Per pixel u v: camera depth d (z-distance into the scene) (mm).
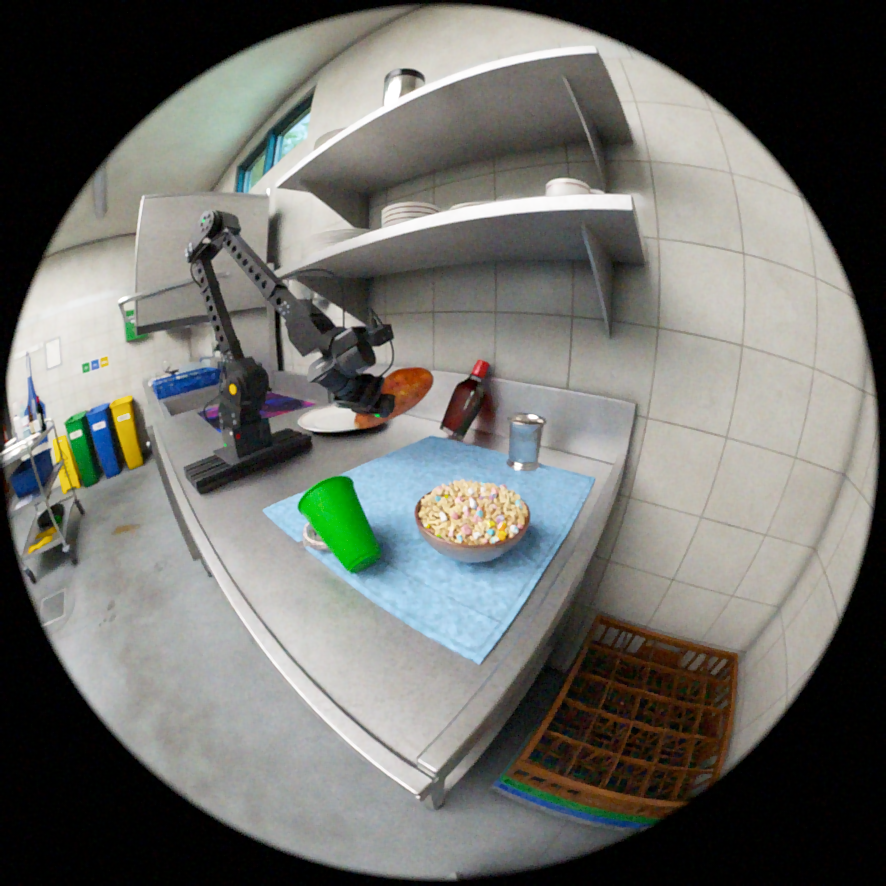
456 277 806
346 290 948
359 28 487
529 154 557
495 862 274
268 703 783
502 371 813
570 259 608
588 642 674
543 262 654
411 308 929
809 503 369
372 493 563
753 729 227
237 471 607
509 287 727
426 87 337
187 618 1050
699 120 259
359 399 594
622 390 637
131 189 1157
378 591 347
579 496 545
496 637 284
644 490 659
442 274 828
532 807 458
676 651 659
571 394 698
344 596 340
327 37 509
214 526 439
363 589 348
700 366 508
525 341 749
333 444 793
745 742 218
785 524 421
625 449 650
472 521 372
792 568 405
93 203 927
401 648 276
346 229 690
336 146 523
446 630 295
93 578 1019
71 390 1880
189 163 1287
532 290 695
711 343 478
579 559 355
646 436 628
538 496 551
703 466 552
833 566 250
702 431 539
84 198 755
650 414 610
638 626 734
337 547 351
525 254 617
